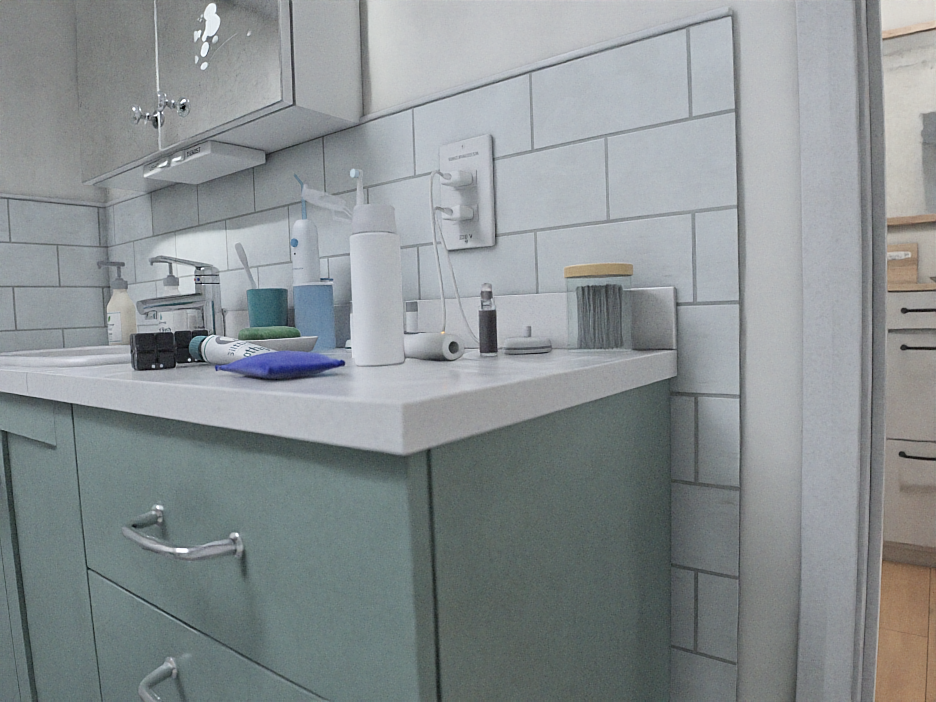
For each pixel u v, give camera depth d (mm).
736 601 675
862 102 576
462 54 853
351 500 395
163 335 666
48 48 1428
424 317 909
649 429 656
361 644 400
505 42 810
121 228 1491
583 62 738
